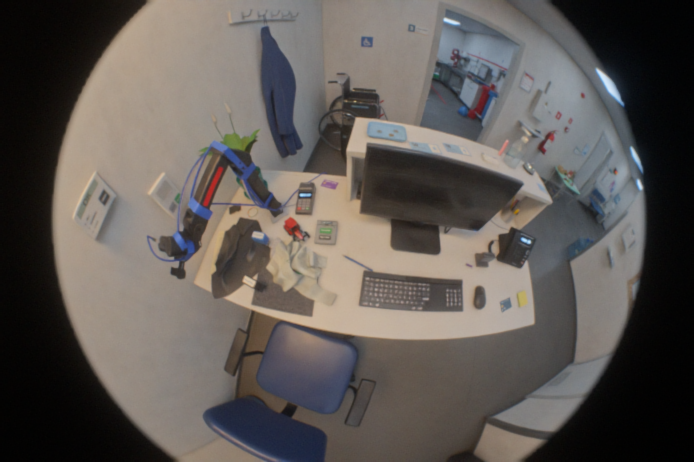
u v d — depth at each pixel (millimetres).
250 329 1115
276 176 966
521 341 945
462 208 557
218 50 422
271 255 669
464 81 3633
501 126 1877
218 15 273
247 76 700
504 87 1388
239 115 768
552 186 2251
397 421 734
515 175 596
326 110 2374
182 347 456
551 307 1047
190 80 378
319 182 939
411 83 1817
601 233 1548
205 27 268
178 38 193
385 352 1075
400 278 654
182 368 403
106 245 179
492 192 460
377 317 591
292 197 882
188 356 474
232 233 748
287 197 882
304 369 660
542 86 998
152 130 308
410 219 671
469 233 782
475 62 3335
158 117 313
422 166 450
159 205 413
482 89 2939
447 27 3273
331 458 502
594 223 1749
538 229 1648
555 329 874
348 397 877
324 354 710
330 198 880
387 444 595
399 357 1049
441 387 870
